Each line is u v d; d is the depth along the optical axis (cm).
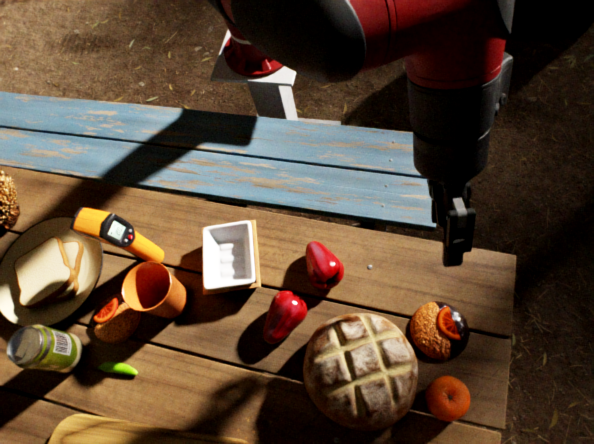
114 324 72.3
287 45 29.8
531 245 146.8
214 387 67.9
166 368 70.0
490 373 63.6
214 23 210.5
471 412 61.9
